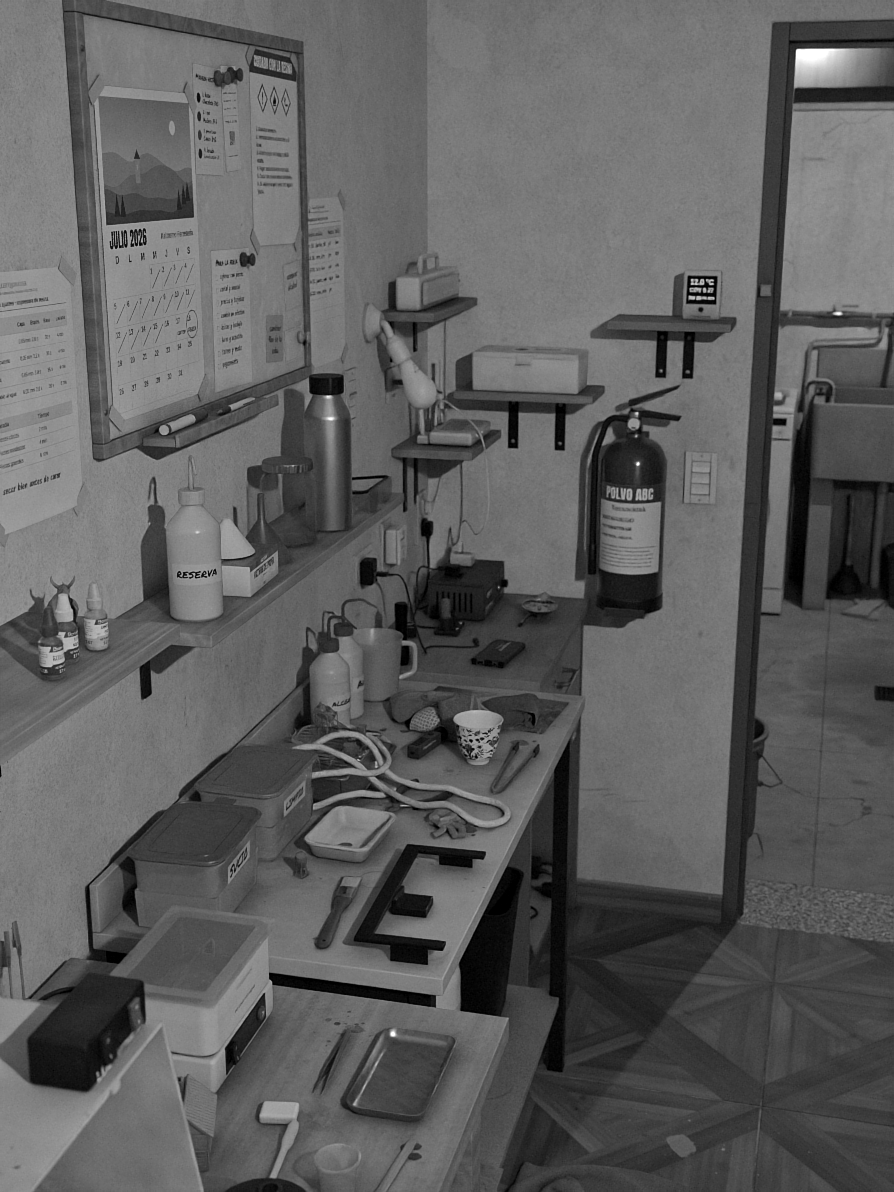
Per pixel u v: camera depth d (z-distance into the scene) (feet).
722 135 10.641
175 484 7.305
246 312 7.906
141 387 6.782
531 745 8.807
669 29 10.543
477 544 11.887
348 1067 5.704
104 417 6.427
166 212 6.907
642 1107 9.848
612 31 10.637
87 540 6.482
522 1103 8.985
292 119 8.360
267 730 8.522
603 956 11.686
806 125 20.464
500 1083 9.139
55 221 6.041
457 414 11.646
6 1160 3.474
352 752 8.185
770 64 10.445
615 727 12.011
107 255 6.389
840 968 11.537
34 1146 3.522
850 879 12.949
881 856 13.377
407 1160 5.182
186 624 6.635
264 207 8.047
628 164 10.847
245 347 7.925
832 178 20.560
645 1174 9.196
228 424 7.279
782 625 19.924
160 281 6.895
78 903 6.642
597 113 10.806
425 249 11.303
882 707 16.980
